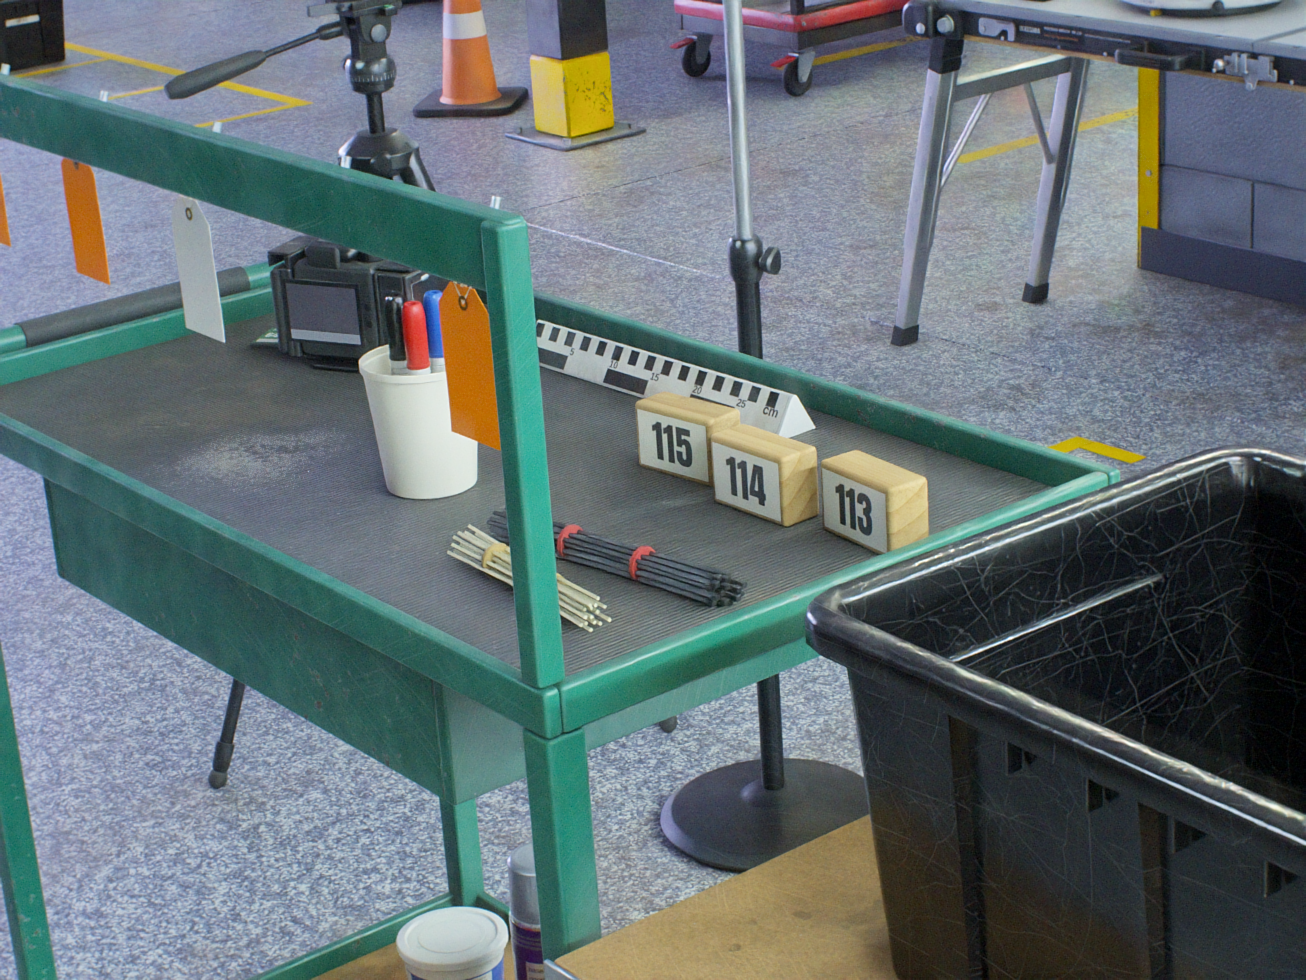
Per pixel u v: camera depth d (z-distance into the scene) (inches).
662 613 63.53
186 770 133.03
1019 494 69.40
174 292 90.84
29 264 228.20
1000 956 50.31
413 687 64.72
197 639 73.99
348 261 81.92
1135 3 166.50
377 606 62.86
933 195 185.09
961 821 49.40
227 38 323.15
